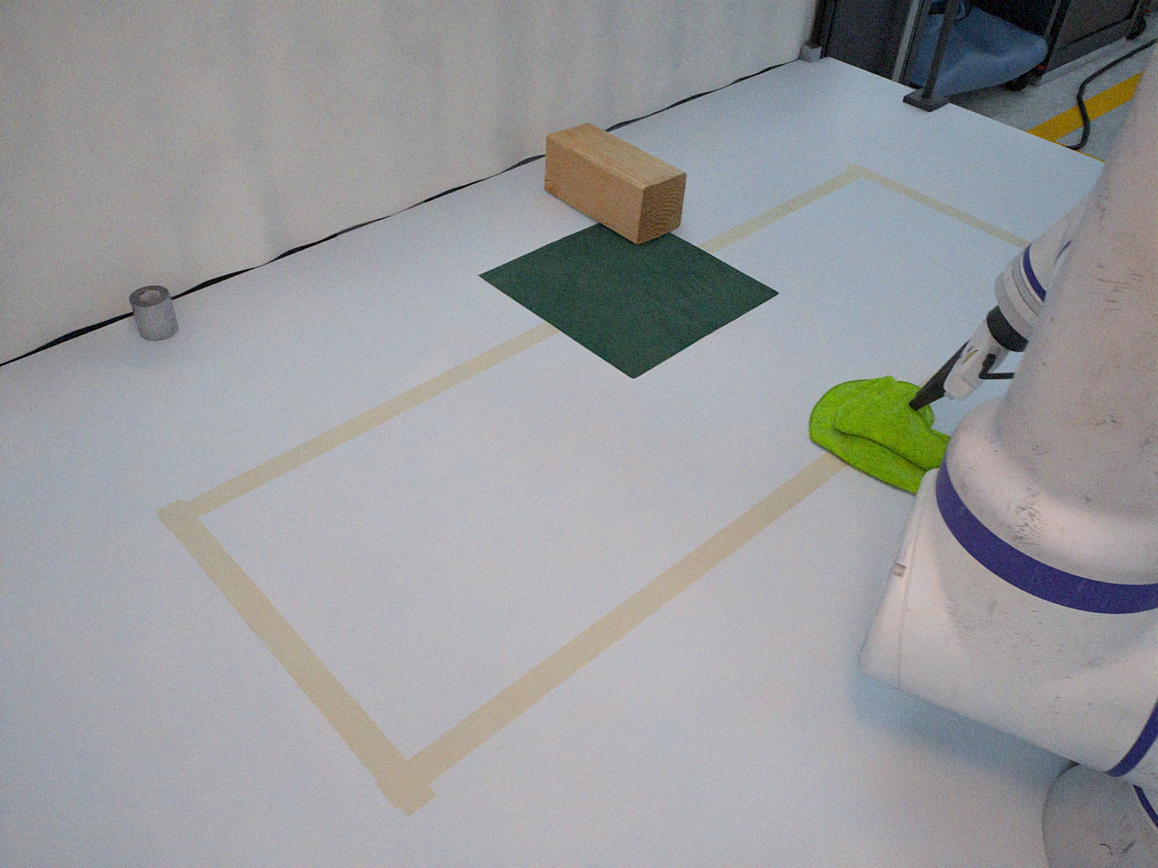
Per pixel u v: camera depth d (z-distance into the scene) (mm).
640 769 811
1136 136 465
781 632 920
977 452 600
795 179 1585
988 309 1333
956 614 628
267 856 745
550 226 1444
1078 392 525
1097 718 612
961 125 1763
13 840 746
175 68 1130
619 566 971
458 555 973
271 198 1302
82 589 923
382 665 875
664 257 1393
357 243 1388
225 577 940
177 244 1243
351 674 867
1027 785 815
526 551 980
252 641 888
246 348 1201
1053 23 3635
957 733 849
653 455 1091
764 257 1406
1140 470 527
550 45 1499
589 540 995
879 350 1253
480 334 1242
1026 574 575
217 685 853
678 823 779
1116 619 575
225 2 1123
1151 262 469
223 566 950
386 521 1002
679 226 1460
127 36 1073
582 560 975
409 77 1352
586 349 1229
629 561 976
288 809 773
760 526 1019
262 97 1221
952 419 1159
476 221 1446
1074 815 751
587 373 1194
